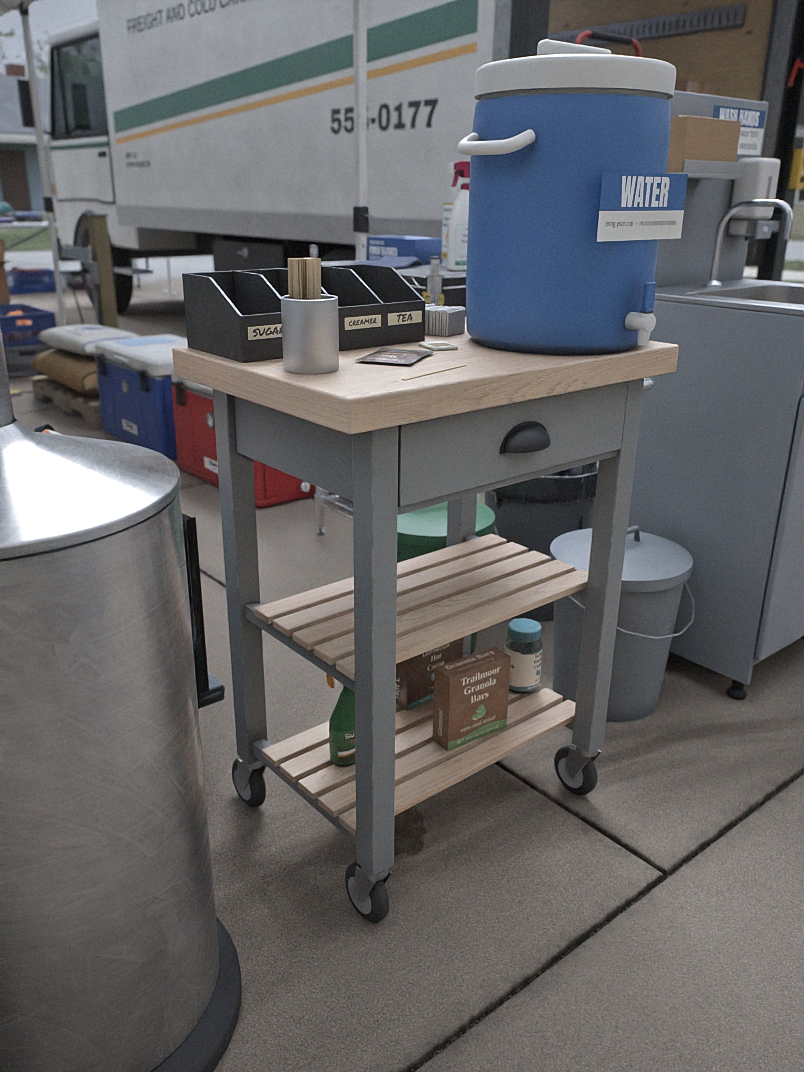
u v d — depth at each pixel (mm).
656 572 1861
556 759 1768
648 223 1293
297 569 2793
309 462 1266
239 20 5307
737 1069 1211
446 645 1723
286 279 1421
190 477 3674
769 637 1995
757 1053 1233
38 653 871
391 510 1173
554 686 2101
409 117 4396
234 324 1250
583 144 1216
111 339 4492
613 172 1214
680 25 5653
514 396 1227
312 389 1101
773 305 1795
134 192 6876
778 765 1857
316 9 4748
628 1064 1216
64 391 4644
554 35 6401
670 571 1871
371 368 1225
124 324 7792
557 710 1712
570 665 2002
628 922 1453
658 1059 1223
